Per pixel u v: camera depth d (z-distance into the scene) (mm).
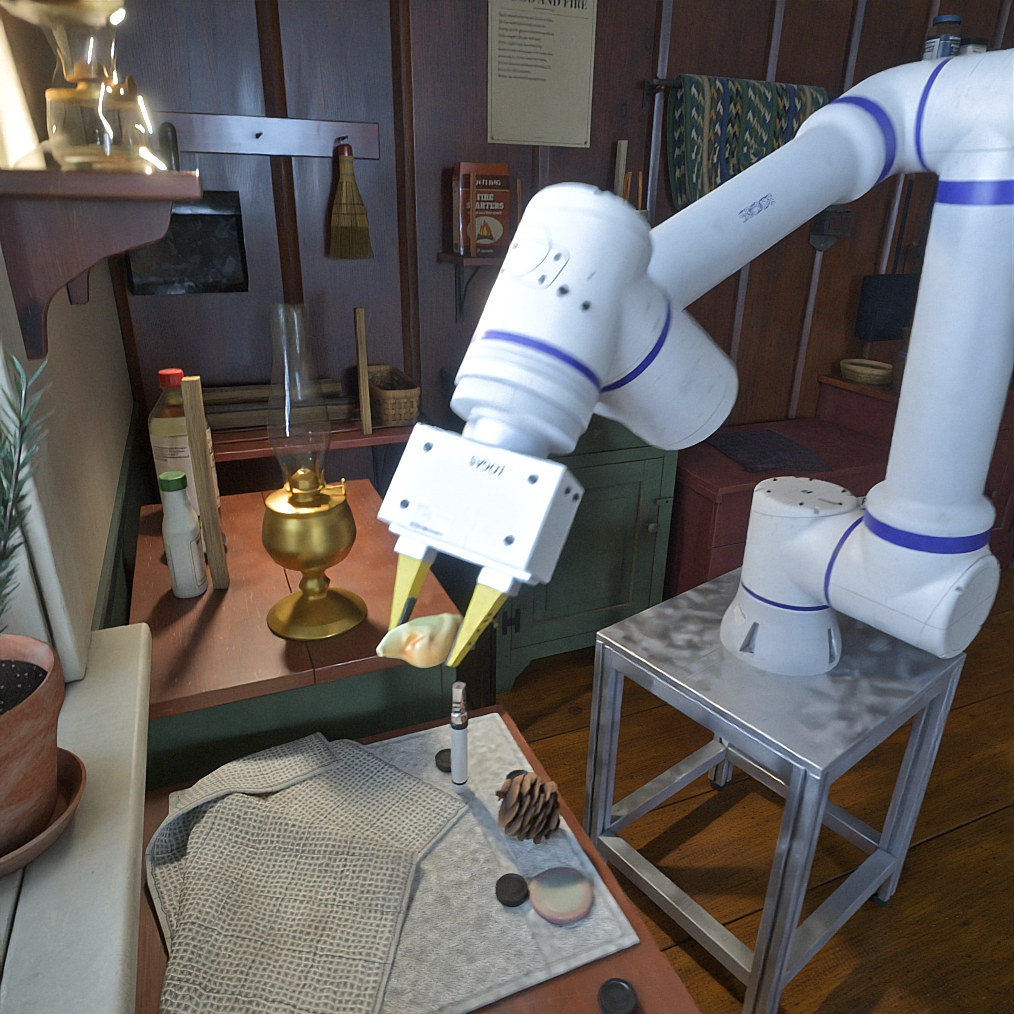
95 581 947
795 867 1083
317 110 1750
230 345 1862
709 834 1652
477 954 613
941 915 1473
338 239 1801
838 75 2257
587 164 2052
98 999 417
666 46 2022
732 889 1521
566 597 2078
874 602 1048
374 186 1859
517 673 2108
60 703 503
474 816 750
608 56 1968
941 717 1303
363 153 1803
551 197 509
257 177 1752
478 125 1903
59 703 501
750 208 768
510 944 622
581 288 491
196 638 905
